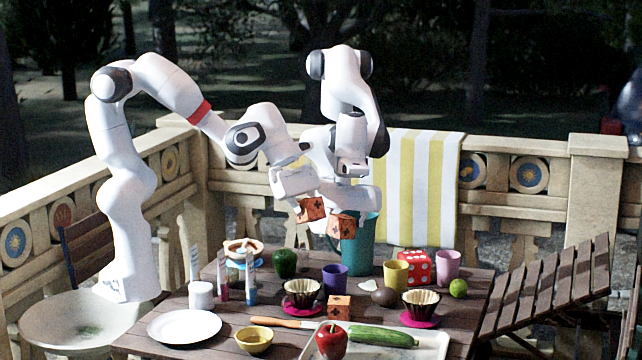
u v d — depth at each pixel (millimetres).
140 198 2204
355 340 2018
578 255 2898
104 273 2314
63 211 2704
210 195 3654
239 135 2070
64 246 2578
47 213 2624
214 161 3598
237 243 2599
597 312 3090
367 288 2342
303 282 2246
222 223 3802
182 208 3550
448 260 2313
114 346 2018
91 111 2139
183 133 3403
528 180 3149
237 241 2606
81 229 2633
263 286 2382
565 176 3089
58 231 2569
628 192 3021
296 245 3630
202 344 2025
